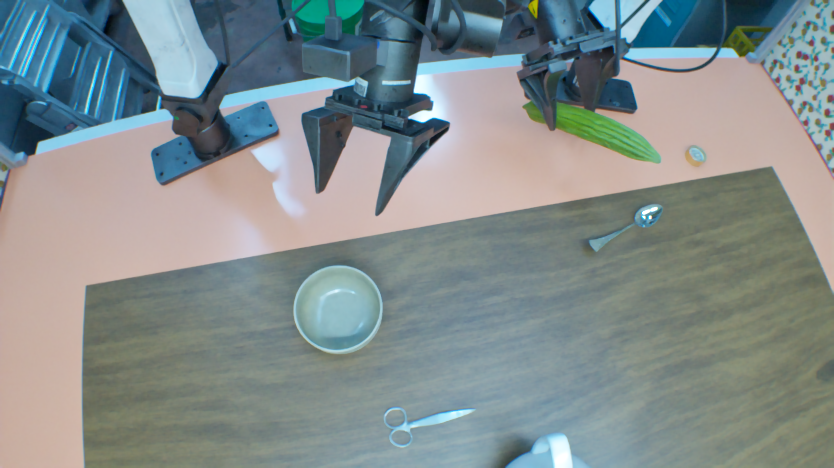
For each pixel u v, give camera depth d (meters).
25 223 0.566
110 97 1.479
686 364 0.492
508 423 0.467
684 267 0.548
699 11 1.308
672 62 0.724
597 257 0.554
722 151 0.638
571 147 0.629
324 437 0.459
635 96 0.680
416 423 0.464
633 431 0.459
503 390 0.483
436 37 0.348
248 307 0.521
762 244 0.564
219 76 0.507
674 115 0.666
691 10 1.318
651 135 0.645
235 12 2.108
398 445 0.454
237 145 0.611
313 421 0.466
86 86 1.363
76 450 0.436
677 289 0.535
